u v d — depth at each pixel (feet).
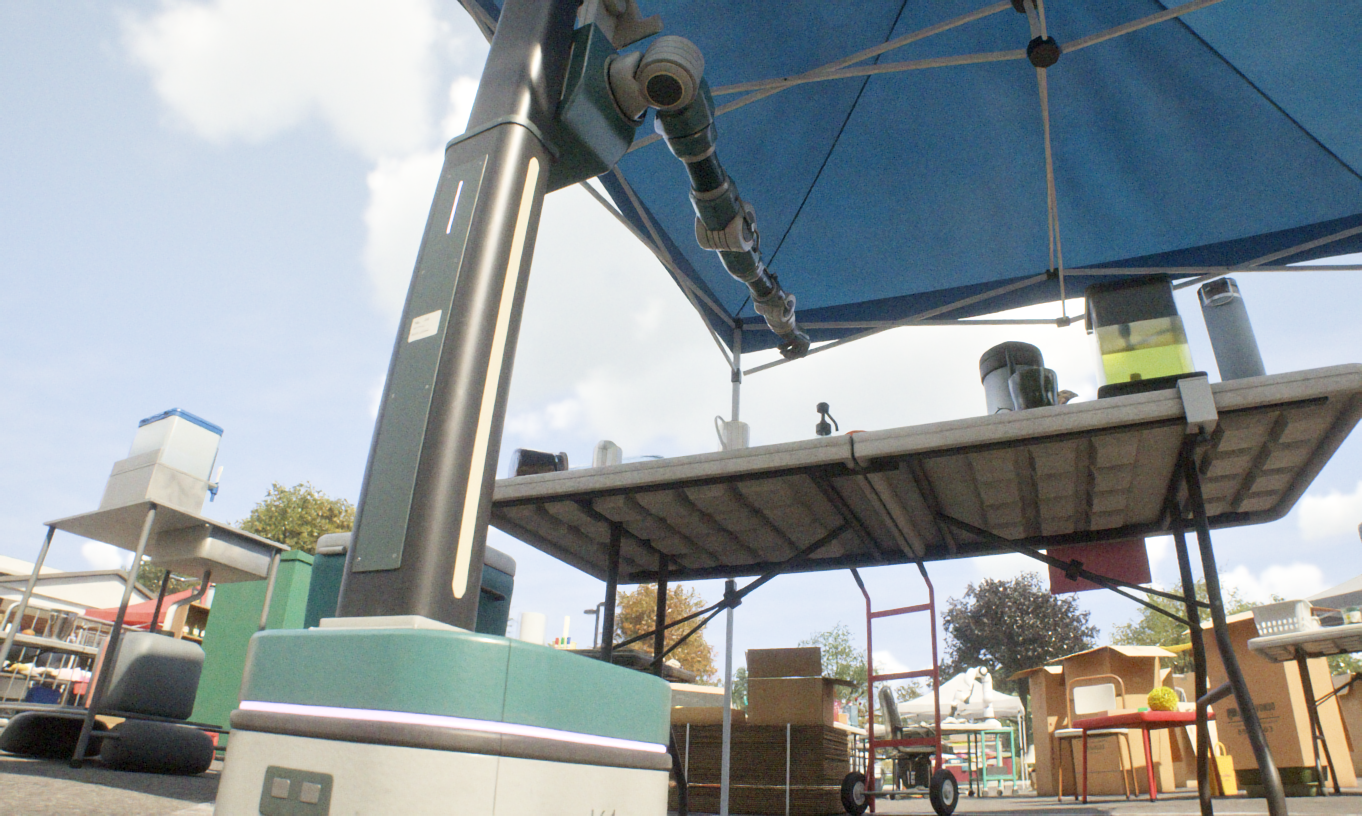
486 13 7.338
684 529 6.120
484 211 3.129
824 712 11.806
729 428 5.374
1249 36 8.577
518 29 3.785
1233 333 4.352
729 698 10.455
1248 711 3.696
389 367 2.983
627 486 5.284
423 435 2.708
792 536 6.200
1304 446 4.476
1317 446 4.619
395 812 1.940
